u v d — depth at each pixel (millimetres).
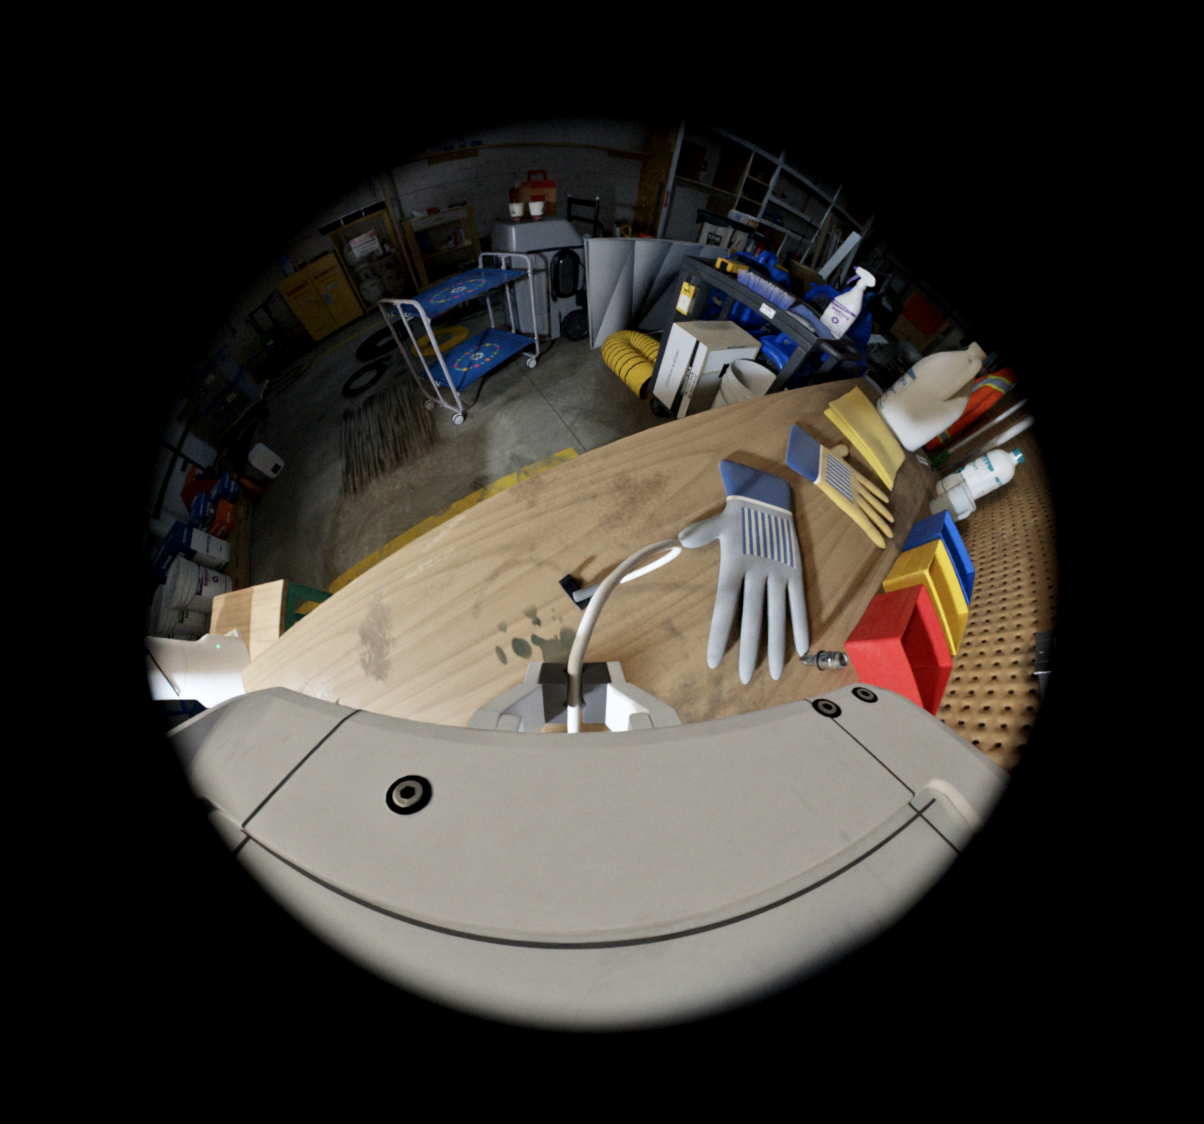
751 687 220
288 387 1420
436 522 1137
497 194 1379
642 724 63
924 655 202
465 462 1235
